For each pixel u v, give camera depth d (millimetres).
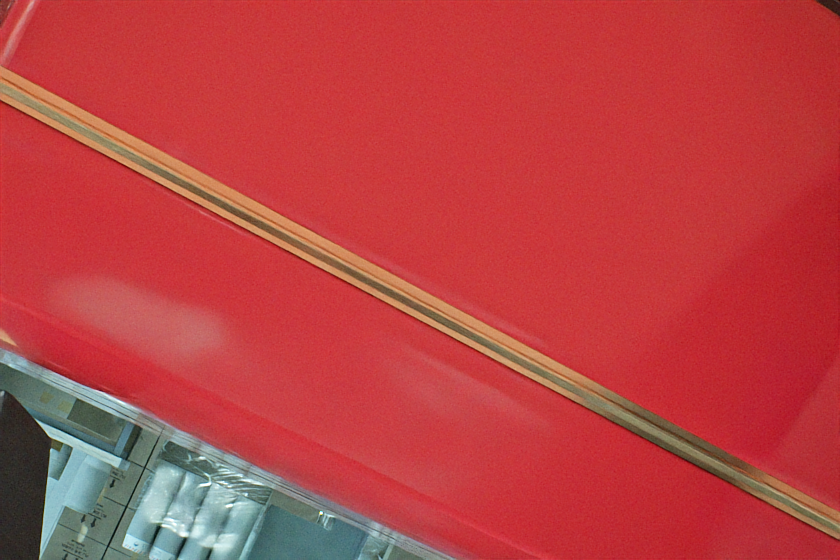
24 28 127
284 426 136
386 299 139
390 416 139
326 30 136
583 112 146
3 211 127
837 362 156
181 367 132
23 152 127
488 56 142
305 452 137
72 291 129
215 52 133
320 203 136
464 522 142
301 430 136
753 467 153
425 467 140
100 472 8952
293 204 136
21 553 175
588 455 146
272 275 135
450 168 141
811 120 155
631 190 147
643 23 148
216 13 133
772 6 153
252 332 134
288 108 135
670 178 149
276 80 135
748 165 152
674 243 149
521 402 143
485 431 142
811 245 155
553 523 145
